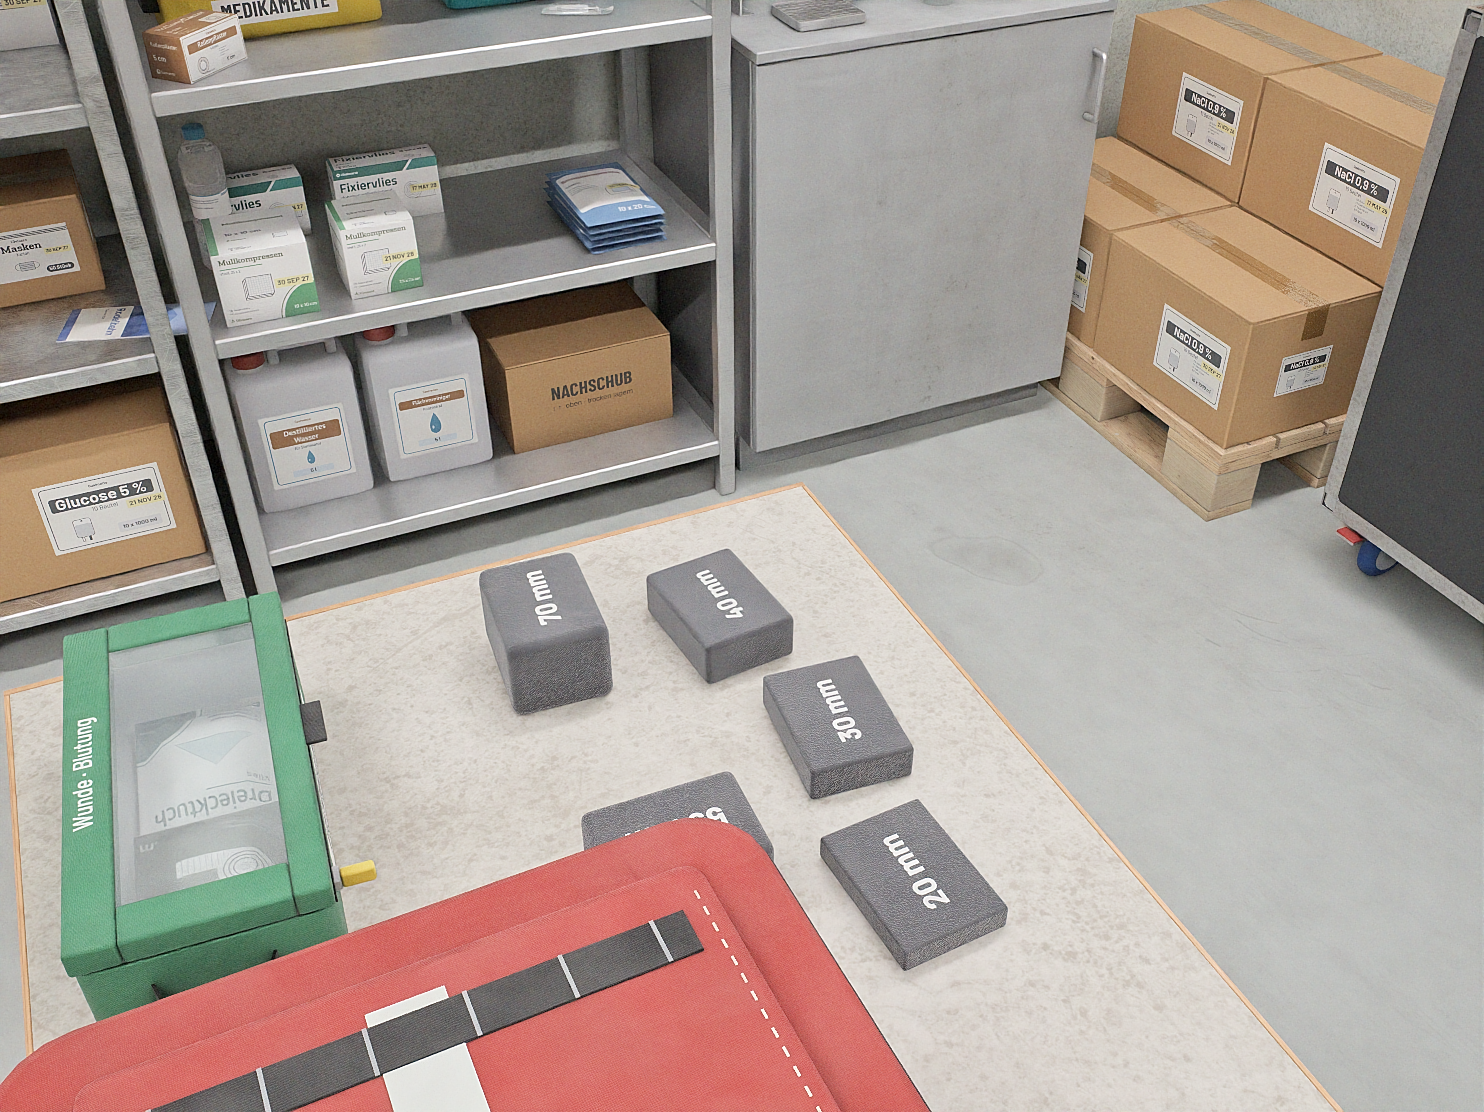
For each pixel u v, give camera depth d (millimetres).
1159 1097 845
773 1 2363
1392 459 2227
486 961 655
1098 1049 871
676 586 1166
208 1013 659
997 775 1053
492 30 2054
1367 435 2260
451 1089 603
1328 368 2485
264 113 2379
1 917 1872
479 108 2526
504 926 698
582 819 950
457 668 1147
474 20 2091
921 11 2318
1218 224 2643
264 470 2324
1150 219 2661
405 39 2023
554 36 2032
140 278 1973
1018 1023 886
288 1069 610
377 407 2355
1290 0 2908
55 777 1053
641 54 2595
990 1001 898
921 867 958
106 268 2258
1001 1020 887
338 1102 599
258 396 2246
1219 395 2458
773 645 1140
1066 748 2113
